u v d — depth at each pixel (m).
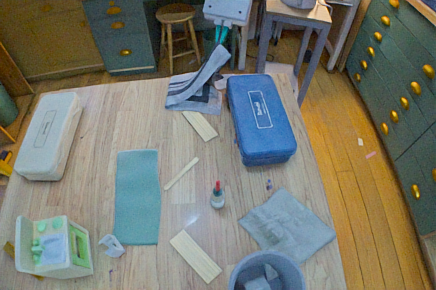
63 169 0.480
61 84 1.914
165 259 0.400
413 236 1.213
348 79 1.925
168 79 0.630
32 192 0.459
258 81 0.549
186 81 0.602
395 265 1.133
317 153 1.537
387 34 1.299
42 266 0.297
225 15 0.467
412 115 1.188
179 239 0.416
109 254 0.368
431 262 1.037
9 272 0.366
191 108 0.570
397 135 1.336
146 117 0.563
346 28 1.617
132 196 0.457
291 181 0.477
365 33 1.525
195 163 0.498
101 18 1.456
